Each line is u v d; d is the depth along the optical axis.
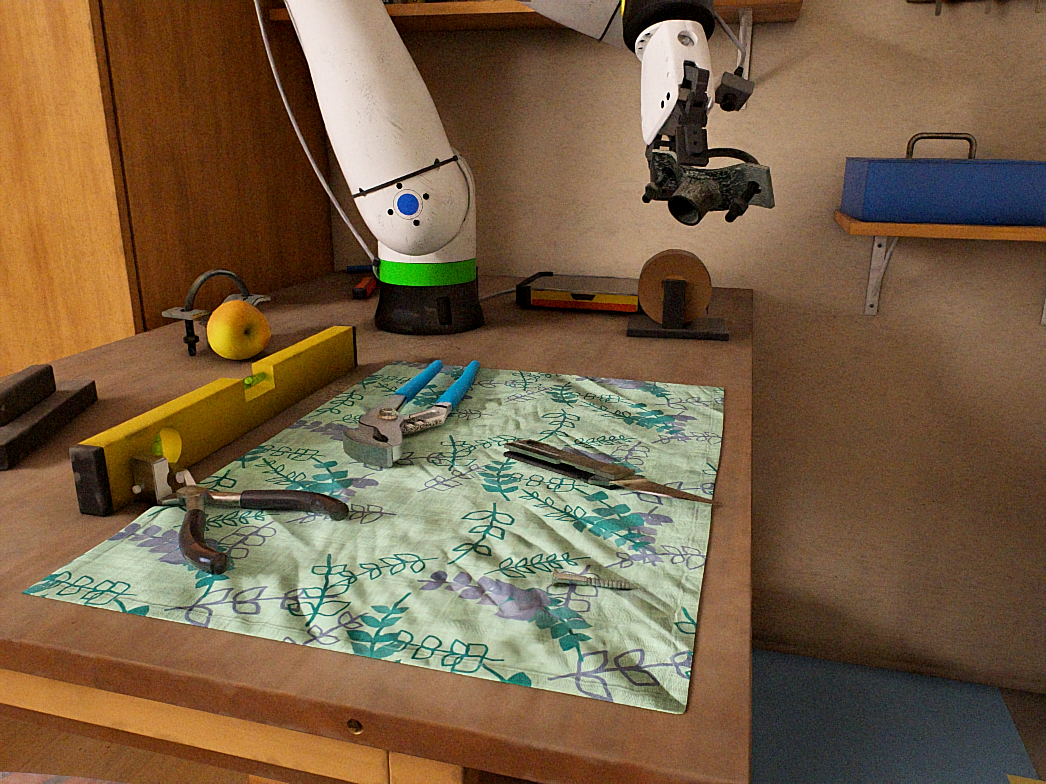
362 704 0.375
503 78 1.476
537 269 1.562
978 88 1.286
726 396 0.831
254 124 1.362
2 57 1.065
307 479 0.619
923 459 1.474
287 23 1.389
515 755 0.357
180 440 0.630
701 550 0.517
